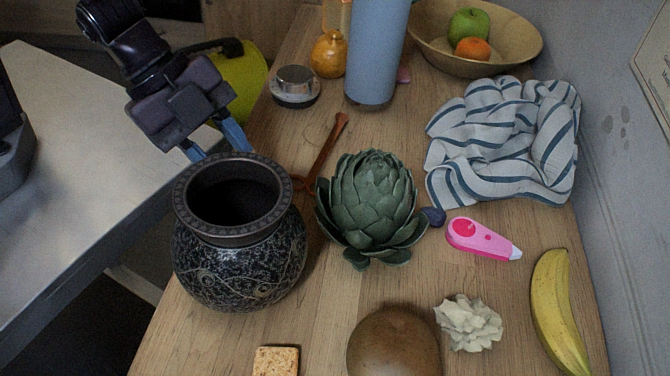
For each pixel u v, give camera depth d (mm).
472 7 822
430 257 513
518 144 649
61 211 542
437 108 717
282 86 672
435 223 536
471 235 518
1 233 510
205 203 461
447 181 596
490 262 515
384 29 591
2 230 513
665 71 411
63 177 581
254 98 1747
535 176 550
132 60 407
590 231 536
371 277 489
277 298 414
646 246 415
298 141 638
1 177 530
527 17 902
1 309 444
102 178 585
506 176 548
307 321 448
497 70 741
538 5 841
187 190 377
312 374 413
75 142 628
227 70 1692
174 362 410
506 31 845
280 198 376
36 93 703
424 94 742
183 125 443
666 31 414
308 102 684
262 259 379
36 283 470
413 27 810
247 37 2177
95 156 612
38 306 471
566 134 557
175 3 2077
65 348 1042
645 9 458
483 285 492
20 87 713
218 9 2094
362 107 684
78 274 512
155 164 609
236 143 489
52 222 529
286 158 611
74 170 591
